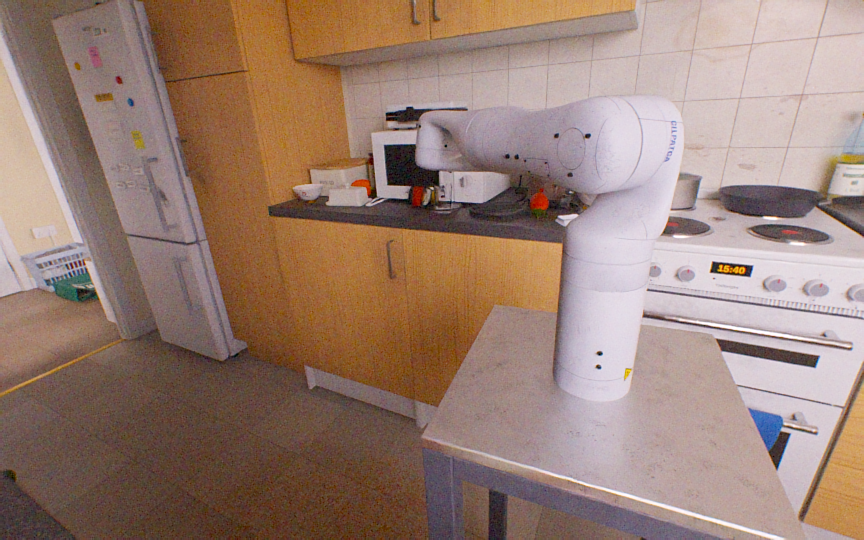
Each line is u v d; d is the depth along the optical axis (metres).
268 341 1.968
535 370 0.520
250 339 2.037
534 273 1.149
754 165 1.296
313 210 1.462
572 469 0.376
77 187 2.119
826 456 0.983
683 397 0.459
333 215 1.424
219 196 1.748
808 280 0.862
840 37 1.112
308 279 1.614
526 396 0.474
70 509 1.373
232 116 1.539
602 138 0.345
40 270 3.277
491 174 1.399
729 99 1.267
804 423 0.918
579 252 0.413
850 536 1.004
